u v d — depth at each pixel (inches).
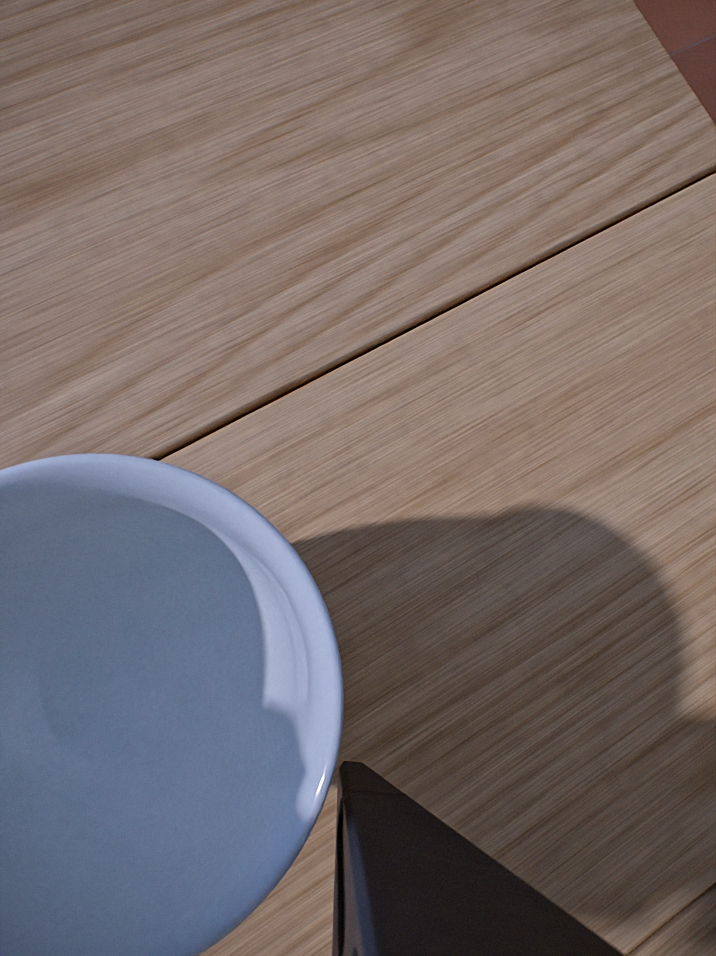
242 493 5.45
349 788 3.70
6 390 5.33
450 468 5.75
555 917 2.54
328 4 6.38
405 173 6.18
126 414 5.43
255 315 5.74
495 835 5.27
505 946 2.30
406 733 5.31
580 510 5.85
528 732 5.45
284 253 5.87
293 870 5.02
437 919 2.42
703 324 6.36
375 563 5.51
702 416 6.19
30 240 5.57
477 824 5.27
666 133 6.69
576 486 5.89
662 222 6.50
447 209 6.18
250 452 5.52
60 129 5.77
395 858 2.88
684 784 5.56
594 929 5.26
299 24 6.30
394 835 3.13
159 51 6.04
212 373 5.59
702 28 49.42
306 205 5.98
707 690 5.73
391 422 5.74
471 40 6.55
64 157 5.73
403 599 5.49
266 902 4.95
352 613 5.41
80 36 5.95
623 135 6.61
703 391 6.24
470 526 5.68
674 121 6.73
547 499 5.83
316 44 6.29
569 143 6.50
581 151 6.51
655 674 5.69
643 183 6.54
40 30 5.91
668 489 6.01
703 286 6.44
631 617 5.75
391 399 5.78
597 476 5.93
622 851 5.39
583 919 5.26
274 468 5.53
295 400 5.66
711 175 6.71
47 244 5.58
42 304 5.49
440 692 5.41
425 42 6.46
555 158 6.45
